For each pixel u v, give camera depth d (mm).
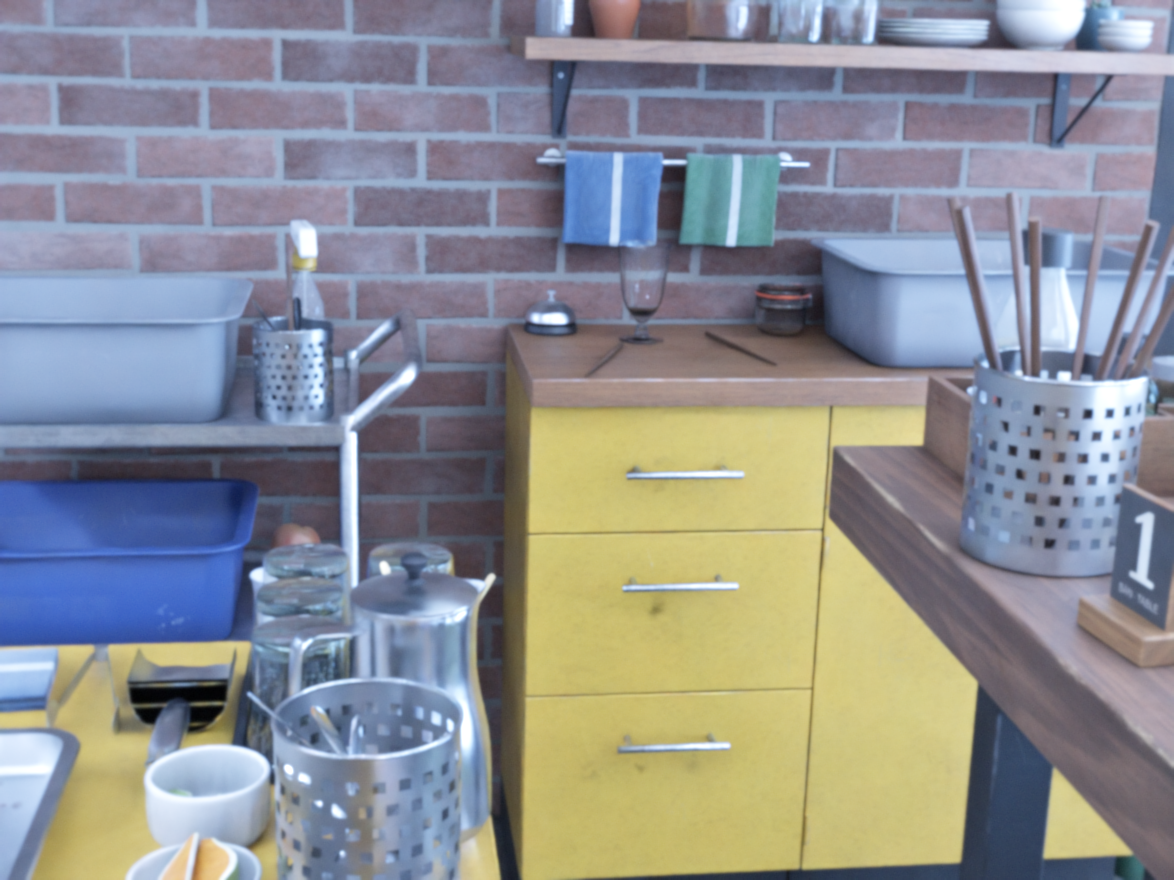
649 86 2604
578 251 2657
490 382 2694
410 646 1029
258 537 2706
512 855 2632
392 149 2574
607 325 2669
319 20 2510
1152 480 1225
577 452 2319
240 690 1301
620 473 2336
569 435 2311
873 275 2373
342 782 907
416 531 2738
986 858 1267
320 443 2153
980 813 1274
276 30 2506
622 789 2464
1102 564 1046
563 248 2653
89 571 2221
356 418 2151
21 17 2449
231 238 2575
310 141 2553
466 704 1058
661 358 2422
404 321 2436
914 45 2456
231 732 1225
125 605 2244
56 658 1330
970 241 1018
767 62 2368
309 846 925
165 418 2190
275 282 2602
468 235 2626
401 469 2709
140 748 1195
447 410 2696
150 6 2471
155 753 1106
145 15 2473
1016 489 1039
